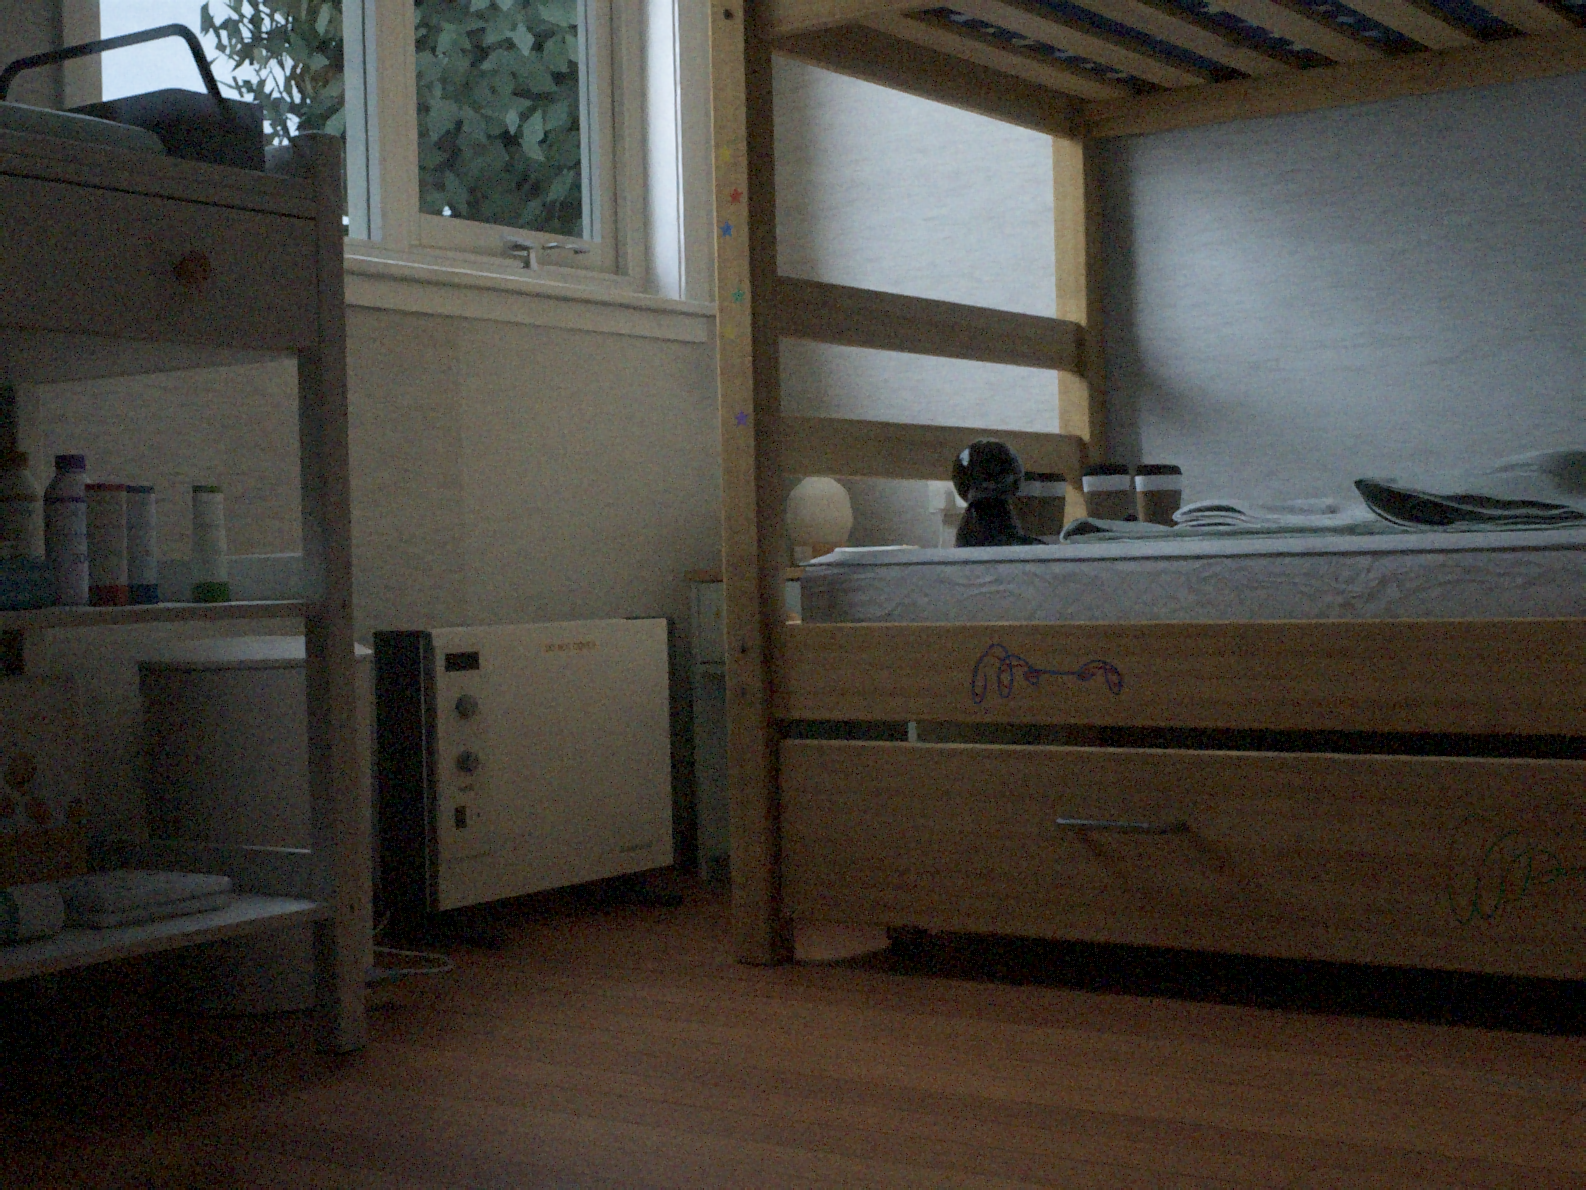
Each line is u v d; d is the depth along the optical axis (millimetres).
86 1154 2040
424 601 3366
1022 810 2708
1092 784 2655
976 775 2742
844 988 2742
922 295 3916
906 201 3930
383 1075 2330
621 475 3750
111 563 2328
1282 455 3555
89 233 2182
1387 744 3470
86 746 2864
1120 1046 2377
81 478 2516
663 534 3839
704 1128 2076
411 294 3338
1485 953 2399
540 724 3268
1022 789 2707
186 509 3002
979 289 3853
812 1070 2302
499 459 3506
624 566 3752
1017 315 3506
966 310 3379
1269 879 2534
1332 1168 1887
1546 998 2571
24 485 2423
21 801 2544
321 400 2432
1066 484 3645
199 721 2657
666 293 3902
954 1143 1999
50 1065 2421
